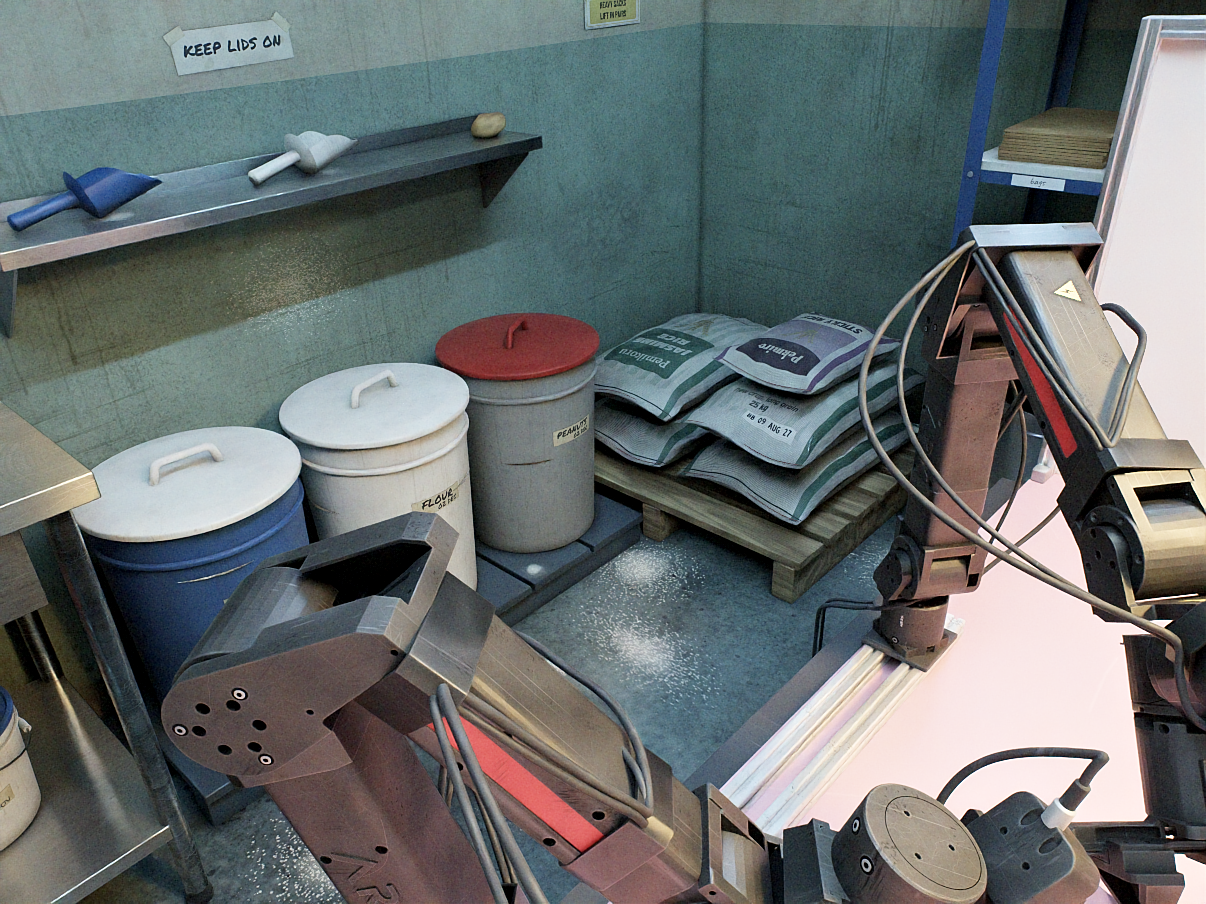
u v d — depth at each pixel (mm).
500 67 2225
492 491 2232
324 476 1855
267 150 1866
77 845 1473
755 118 2717
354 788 417
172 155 1737
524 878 314
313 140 1866
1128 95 1023
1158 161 1045
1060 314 633
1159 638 519
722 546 2462
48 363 1691
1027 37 2156
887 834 429
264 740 382
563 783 403
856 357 2296
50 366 1695
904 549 873
